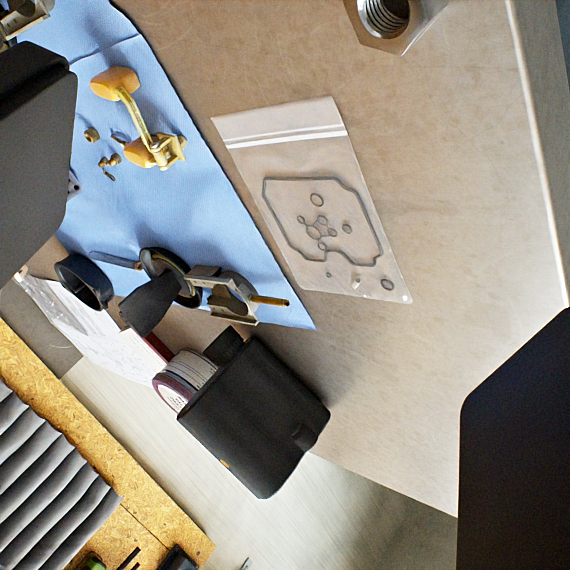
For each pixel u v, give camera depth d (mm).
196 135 336
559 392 72
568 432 67
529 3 191
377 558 1846
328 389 477
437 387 370
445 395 371
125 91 318
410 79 225
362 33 205
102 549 1054
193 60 295
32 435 914
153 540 1137
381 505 1828
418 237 284
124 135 390
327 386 474
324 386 478
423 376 371
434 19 197
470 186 243
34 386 928
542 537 63
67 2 324
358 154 269
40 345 944
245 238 387
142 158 349
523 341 290
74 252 634
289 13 238
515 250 252
